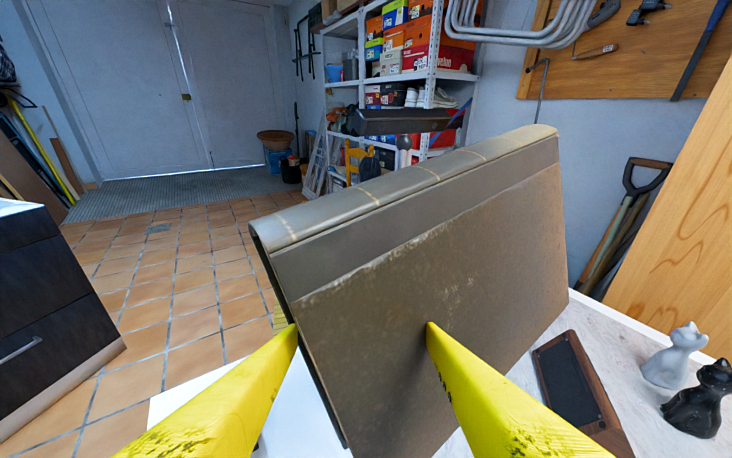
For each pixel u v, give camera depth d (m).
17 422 1.027
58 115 3.035
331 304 0.112
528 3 1.282
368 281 0.122
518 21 1.336
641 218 1.108
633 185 1.081
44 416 1.082
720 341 0.623
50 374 1.089
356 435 0.127
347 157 2.178
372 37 1.752
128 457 0.056
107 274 1.965
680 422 0.355
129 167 3.729
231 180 4.013
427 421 0.154
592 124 1.177
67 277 1.101
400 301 0.133
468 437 0.086
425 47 1.376
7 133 2.680
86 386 1.197
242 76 4.014
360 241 0.117
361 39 1.831
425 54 1.391
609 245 1.122
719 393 0.323
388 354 0.133
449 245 0.149
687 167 0.607
